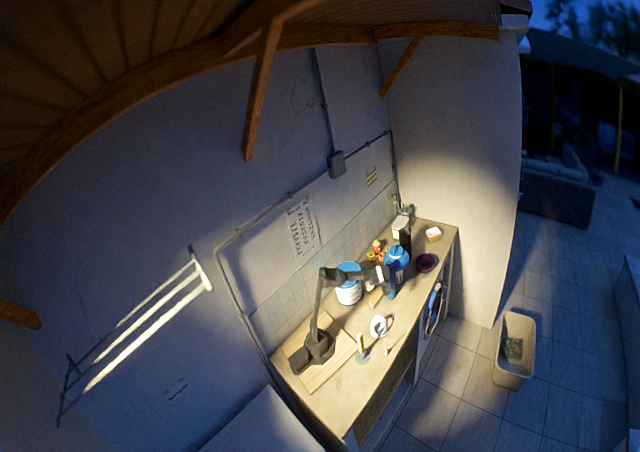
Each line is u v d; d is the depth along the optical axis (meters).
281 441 0.934
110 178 0.612
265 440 0.947
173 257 0.865
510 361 1.450
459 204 1.692
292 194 1.254
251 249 1.157
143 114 0.672
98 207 0.586
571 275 1.608
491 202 1.451
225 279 1.039
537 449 0.772
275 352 1.340
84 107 0.445
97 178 0.567
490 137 1.280
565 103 4.371
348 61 1.443
